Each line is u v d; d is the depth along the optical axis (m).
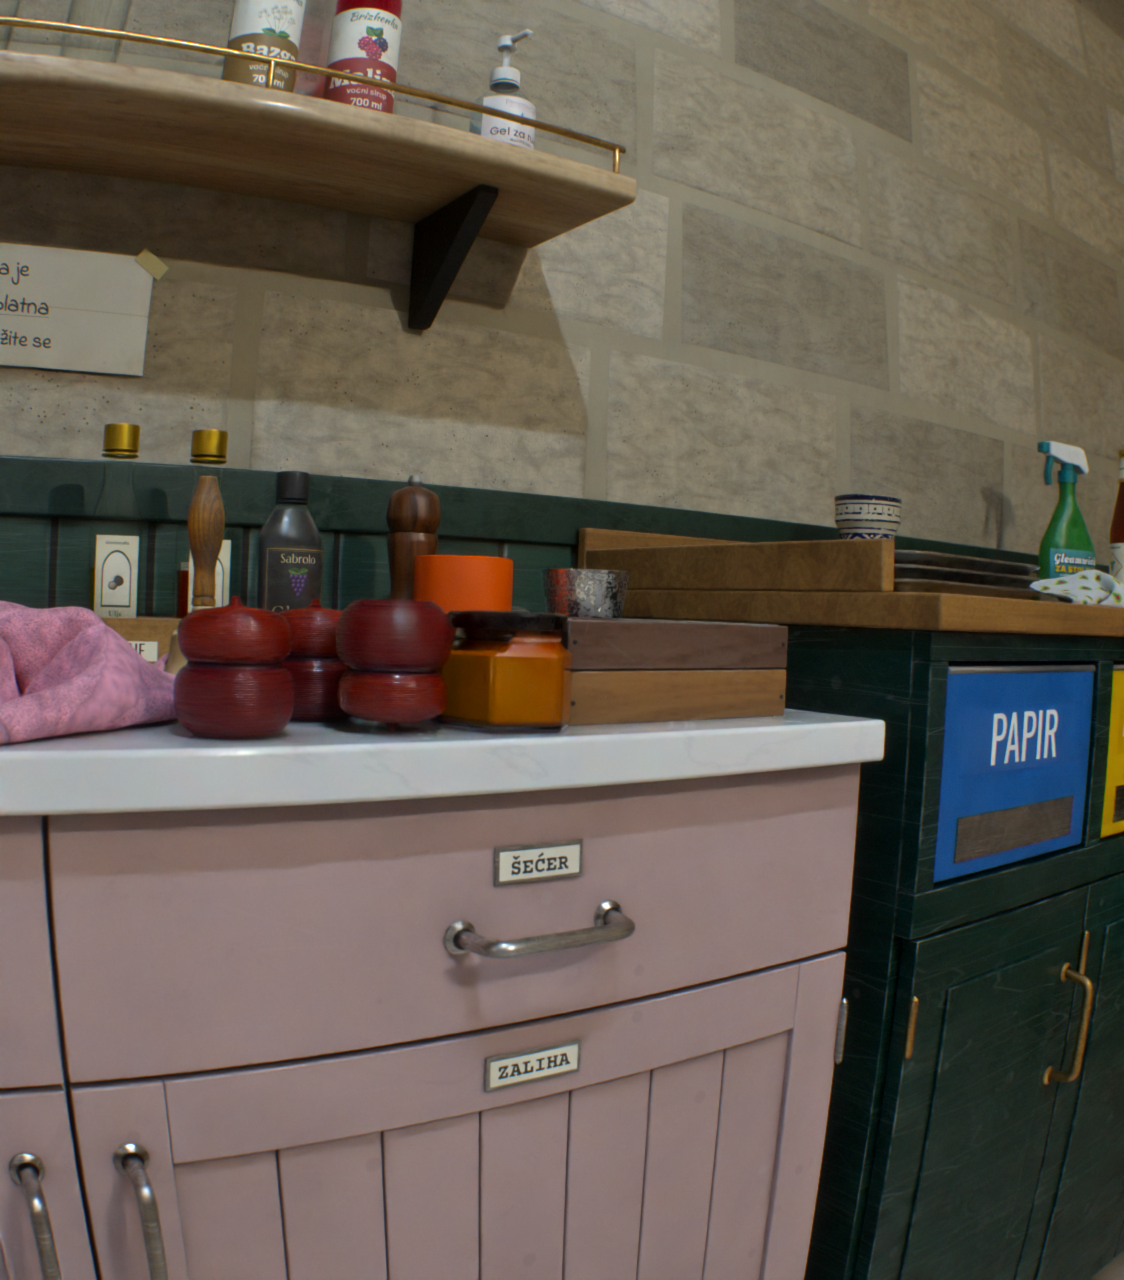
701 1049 0.769
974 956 0.930
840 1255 0.906
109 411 0.975
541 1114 0.698
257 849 0.579
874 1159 0.899
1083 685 1.023
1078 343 1.929
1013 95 1.814
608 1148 0.732
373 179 1.005
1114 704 1.065
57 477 0.941
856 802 0.847
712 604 1.077
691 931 0.756
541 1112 0.698
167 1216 0.546
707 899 0.763
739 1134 0.806
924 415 1.643
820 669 0.968
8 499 0.915
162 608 1.015
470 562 0.960
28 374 0.926
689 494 1.374
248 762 0.555
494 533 1.210
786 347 1.466
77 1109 0.519
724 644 0.809
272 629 0.586
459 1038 0.656
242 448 1.056
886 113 1.591
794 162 1.469
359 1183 0.623
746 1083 0.806
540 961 0.686
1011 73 1.816
